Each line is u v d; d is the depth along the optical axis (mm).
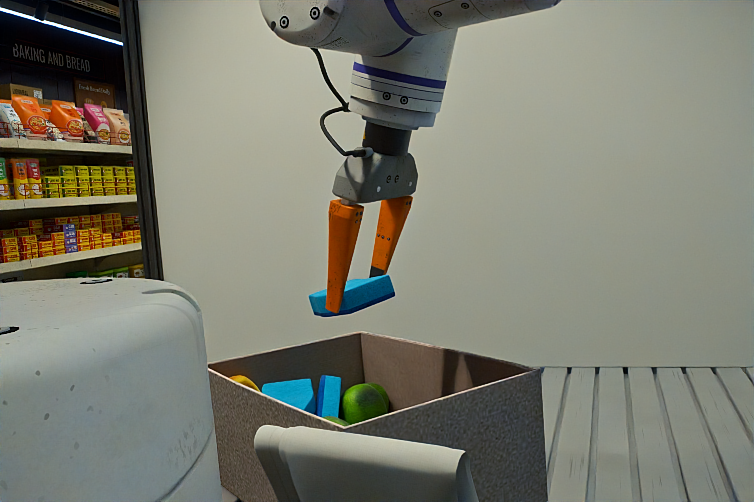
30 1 6476
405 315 1397
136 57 1501
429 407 664
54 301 176
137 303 161
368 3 561
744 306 1200
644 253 1244
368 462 382
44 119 3053
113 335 140
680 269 1227
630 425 1009
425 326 1386
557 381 1220
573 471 837
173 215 1540
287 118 1431
